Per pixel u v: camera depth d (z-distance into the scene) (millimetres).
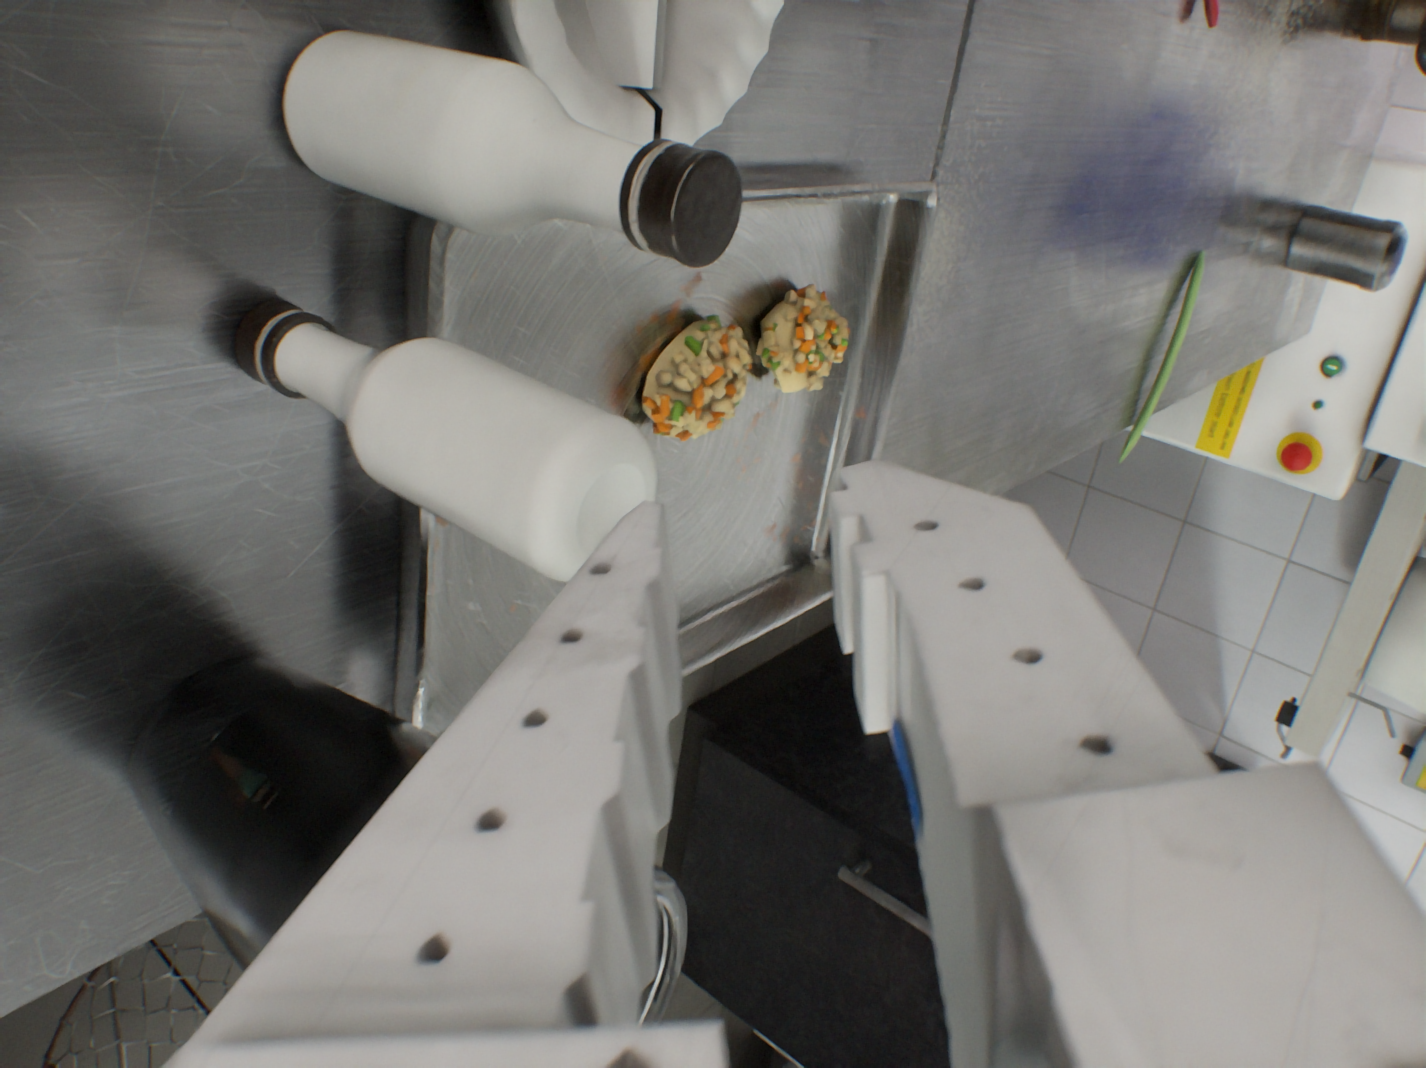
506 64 253
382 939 68
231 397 304
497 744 82
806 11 432
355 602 364
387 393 253
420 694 367
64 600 288
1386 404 1471
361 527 354
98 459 282
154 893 345
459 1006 63
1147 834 56
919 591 91
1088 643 83
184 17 259
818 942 2067
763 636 2399
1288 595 2174
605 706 84
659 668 103
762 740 2143
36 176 247
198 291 286
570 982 64
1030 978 54
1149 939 51
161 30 256
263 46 276
